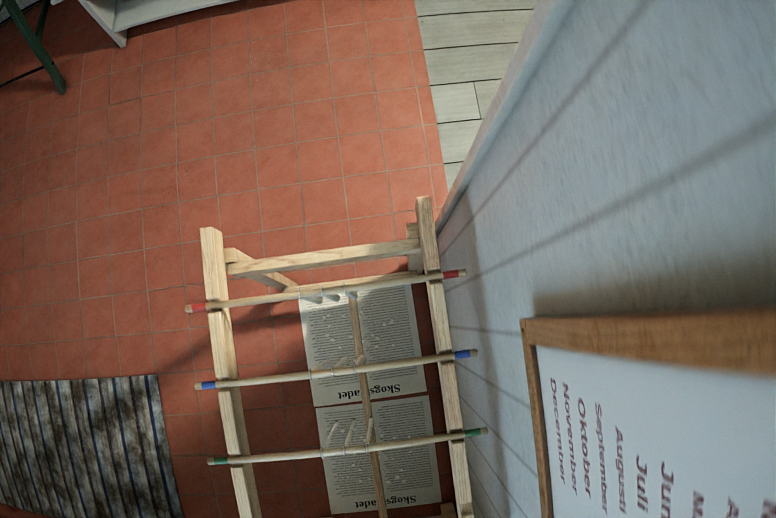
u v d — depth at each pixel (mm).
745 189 197
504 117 579
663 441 275
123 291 1784
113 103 1876
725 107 201
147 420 1721
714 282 233
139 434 1714
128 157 1847
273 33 1908
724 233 220
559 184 449
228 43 1904
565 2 343
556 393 491
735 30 176
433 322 859
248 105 1870
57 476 1683
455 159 1844
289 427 1729
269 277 1238
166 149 1850
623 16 278
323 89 1877
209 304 836
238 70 1889
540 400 544
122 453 1703
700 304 249
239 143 1852
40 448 1696
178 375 1748
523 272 611
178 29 1915
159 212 1821
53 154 1852
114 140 1856
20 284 1785
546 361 516
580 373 418
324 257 915
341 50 1897
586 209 396
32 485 1672
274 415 1734
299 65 1890
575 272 439
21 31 1489
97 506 1672
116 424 1717
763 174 182
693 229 248
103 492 1681
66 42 1919
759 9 152
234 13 1921
